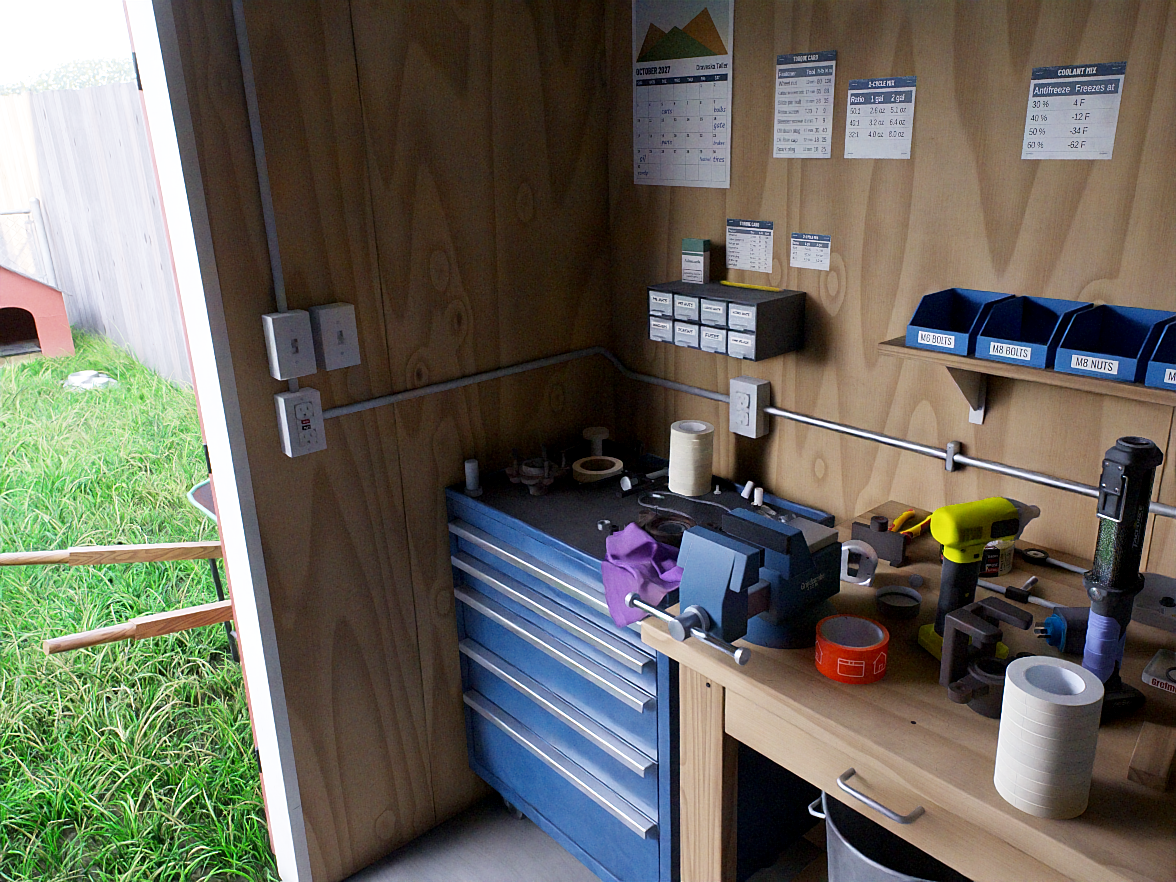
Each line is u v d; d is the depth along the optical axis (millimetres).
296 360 1754
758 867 1962
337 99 1742
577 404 2295
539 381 2201
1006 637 1346
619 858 1887
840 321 1812
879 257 1718
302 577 1915
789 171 1820
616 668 1742
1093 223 1437
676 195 2053
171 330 5894
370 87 1778
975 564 1254
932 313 1581
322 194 1763
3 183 8365
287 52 1666
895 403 1764
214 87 1602
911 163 1631
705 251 1961
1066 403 1529
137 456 4609
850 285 1777
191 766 2485
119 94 5541
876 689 1236
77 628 3230
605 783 1862
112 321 6849
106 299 6826
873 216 1708
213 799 2379
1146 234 1388
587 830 1955
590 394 2316
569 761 1941
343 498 1935
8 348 7117
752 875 1954
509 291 2088
